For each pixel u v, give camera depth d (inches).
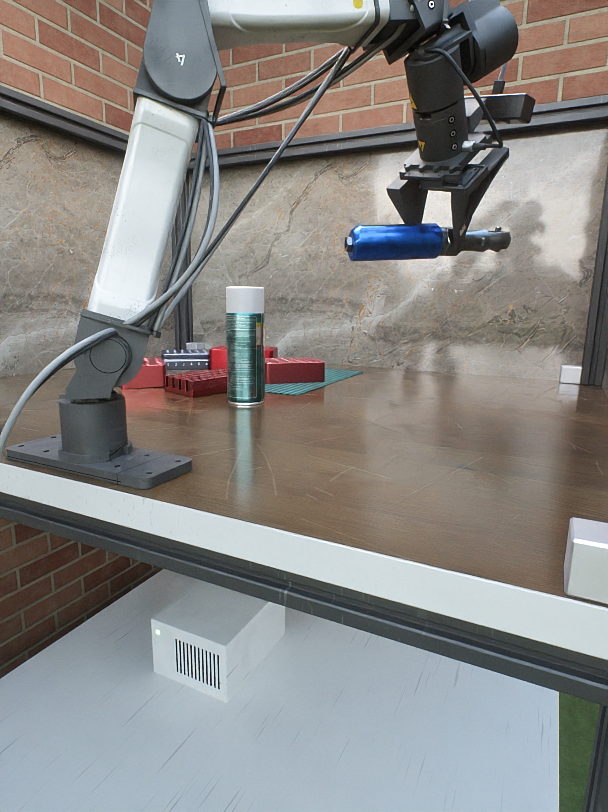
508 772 35.85
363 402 33.51
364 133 46.32
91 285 48.80
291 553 14.77
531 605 11.95
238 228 55.65
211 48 17.19
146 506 17.10
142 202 18.29
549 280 43.18
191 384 34.12
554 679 12.41
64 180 45.02
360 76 59.14
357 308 51.22
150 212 18.43
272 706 41.40
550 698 42.63
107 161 48.96
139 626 51.24
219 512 15.94
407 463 21.02
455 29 20.73
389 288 49.41
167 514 16.73
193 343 59.43
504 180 43.34
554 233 42.40
